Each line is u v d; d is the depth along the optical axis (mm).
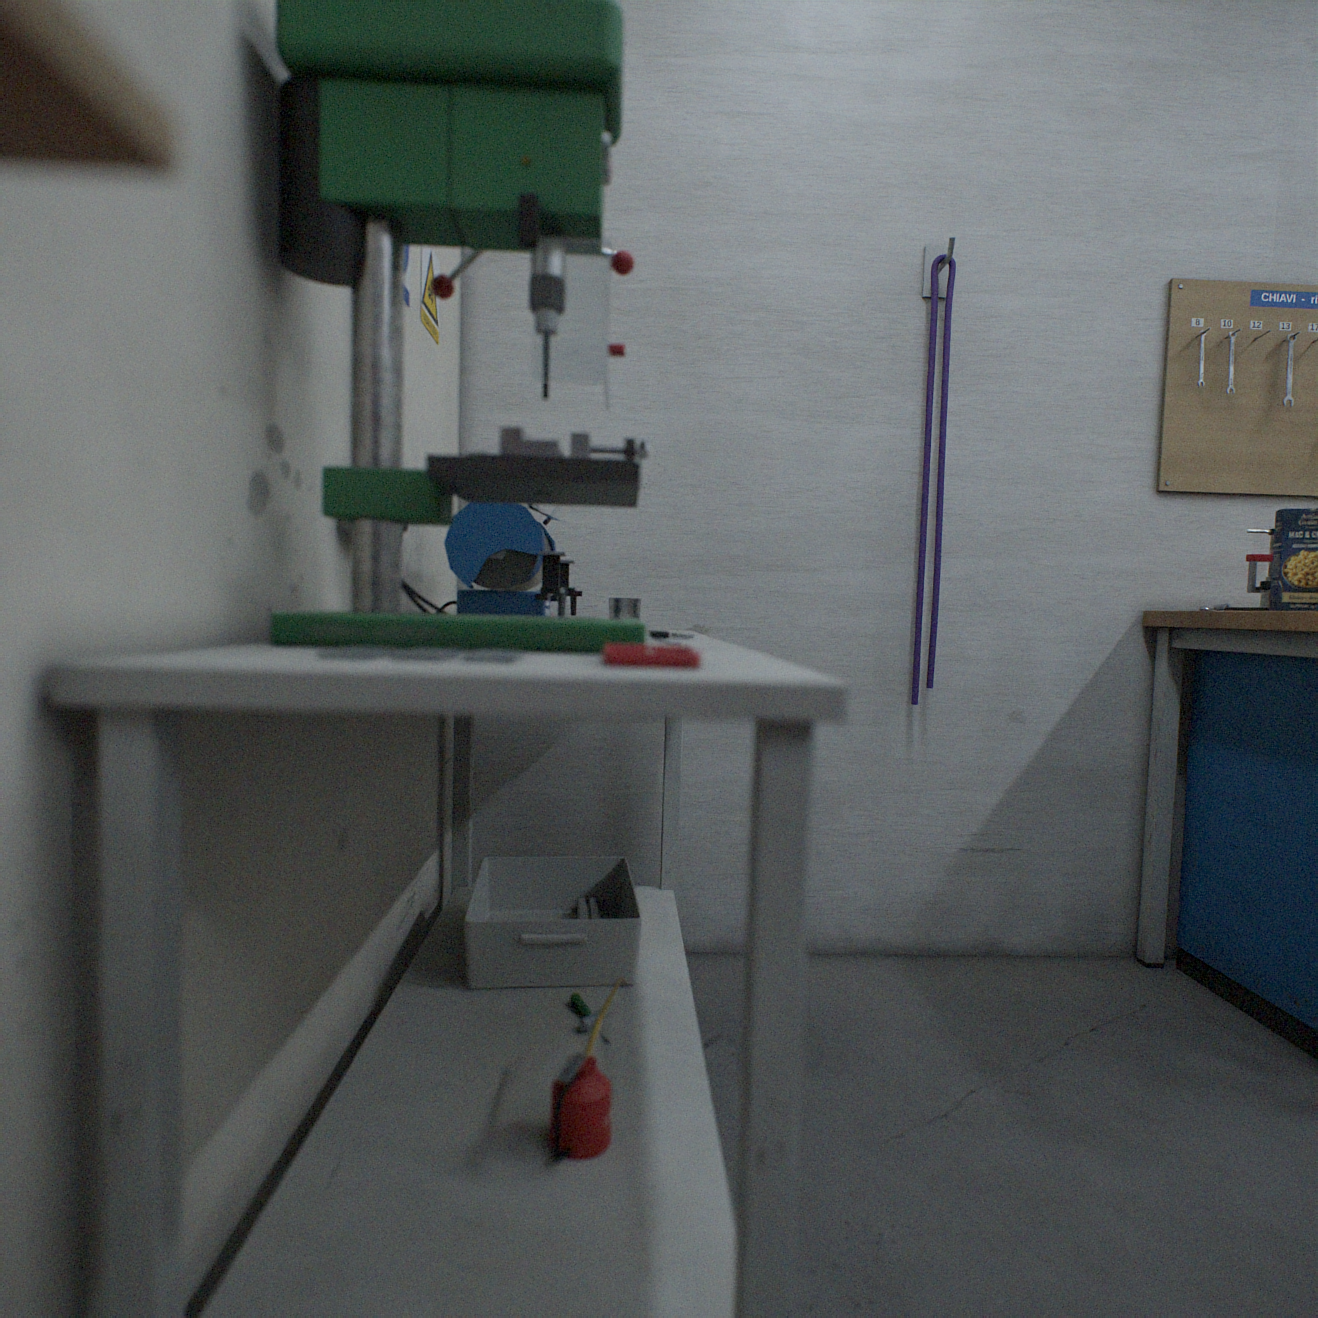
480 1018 1348
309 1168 982
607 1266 848
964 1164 1369
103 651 673
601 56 891
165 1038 646
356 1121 1072
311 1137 1038
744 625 2140
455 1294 809
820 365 2109
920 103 2080
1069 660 2183
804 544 2134
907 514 2141
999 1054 1717
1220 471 2156
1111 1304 1097
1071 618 2176
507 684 608
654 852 2165
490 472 883
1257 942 1893
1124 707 2197
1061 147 2102
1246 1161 1398
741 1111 687
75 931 647
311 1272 830
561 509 2102
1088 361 2137
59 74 219
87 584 650
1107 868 2221
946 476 2139
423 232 981
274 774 1013
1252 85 2113
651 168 2062
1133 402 2149
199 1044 846
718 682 615
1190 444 2149
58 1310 639
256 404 938
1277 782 1847
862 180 2085
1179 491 2157
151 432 733
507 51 887
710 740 2154
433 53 885
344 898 1287
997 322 2121
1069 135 2101
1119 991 2026
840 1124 1466
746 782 2165
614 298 2077
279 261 950
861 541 2140
